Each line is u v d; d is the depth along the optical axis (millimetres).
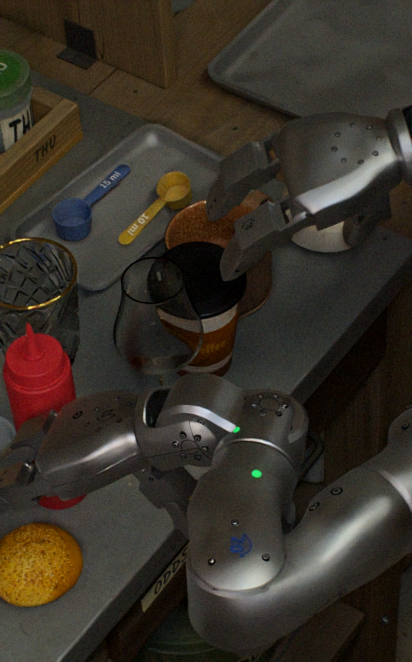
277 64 1872
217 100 1842
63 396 1405
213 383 1250
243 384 1587
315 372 1606
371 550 1150
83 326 1642
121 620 1537
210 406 1233
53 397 1397
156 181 1762
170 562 1573
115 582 1456
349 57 1873
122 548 1478
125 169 1737
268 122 1816
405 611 2428
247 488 1169
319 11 1926
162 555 1491
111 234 1717
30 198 1757
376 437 1931
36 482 1290
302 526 1155
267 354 1609
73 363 1613
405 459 1185
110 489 1518
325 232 1660
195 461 1254
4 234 1726
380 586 2172
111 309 1655
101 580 1458
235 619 1118
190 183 1716
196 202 1646
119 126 1821
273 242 1352
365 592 2164
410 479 1173
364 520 1151
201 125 1818
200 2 1949
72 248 1707
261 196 1648
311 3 1936
